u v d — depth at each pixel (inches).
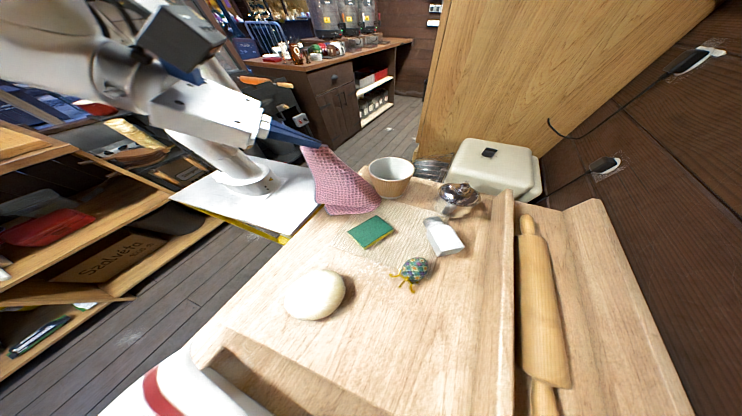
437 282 12.37
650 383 7.93
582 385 9.45
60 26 5.06
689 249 9.15
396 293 11.87
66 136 34.61
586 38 16.44
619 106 18.09
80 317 33.94
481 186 22.06
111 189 38.98
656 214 11.09
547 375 8.37
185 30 5.59
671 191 10.91
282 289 11.97
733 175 8.88
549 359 8.72
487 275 12.28
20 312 34.41
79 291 34.09
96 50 5.76
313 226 15.46
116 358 32.69
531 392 8.72
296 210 20.12
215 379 9.10
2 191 31.83
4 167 21.24
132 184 40.14
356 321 10.78
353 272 12.79
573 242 14.88
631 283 10.37
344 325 10.64
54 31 5.06
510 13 16.70
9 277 25.94
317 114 64.26
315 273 11.29
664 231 10.38
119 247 37.83
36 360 32.32
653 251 10.44
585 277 12.67
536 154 28.02
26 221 32.70
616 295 10.52
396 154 79.44
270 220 19.14
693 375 7.46
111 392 29.75
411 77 120.62
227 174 18.51
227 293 40.21
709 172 9.73
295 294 10.23
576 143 21.58
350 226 15.30
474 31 18.55
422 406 8.49
